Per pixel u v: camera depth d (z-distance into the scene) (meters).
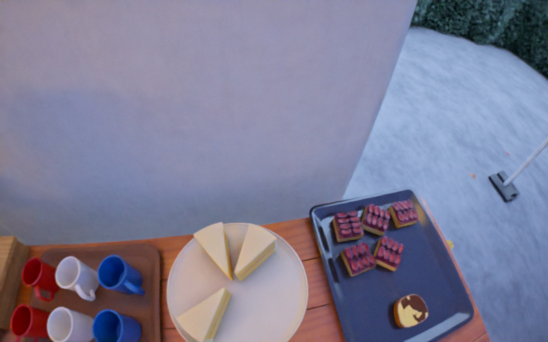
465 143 2.069
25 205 0.656
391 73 0.609
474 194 1.647
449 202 1.592
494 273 1.200
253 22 0.436
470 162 1.893
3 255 0.372
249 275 0.432
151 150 0.633
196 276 0.421
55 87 0.399
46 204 0.685
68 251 0.487
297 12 0.437
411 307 0.456
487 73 3.599
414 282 0.519
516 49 5.461
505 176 1.748
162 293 0.478
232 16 0.415
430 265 0.548
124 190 0.736
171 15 0.379
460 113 2.435
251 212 1.027
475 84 3.113
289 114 0.650
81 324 0.346
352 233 0.585
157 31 0.394
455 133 2.162
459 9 4.319
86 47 0.368
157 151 0.642
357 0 0.432
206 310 0.324
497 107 2.698
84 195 0.705
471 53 4.306
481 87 3.078
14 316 0.291
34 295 0.388
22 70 0.334
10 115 0.392
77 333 0.325
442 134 2.128
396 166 1.807
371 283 0.522
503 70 3.993
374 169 1.775
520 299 1.050
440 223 1.473
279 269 0.443
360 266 0.518
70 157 0.562
